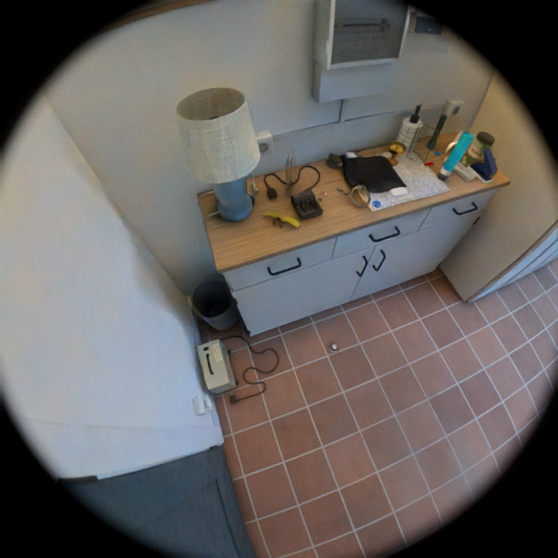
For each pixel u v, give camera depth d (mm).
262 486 1132
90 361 495
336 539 1000
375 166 978
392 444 1191
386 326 1490
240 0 528
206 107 678
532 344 1370
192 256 1271
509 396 1244
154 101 667
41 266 432
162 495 554
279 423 1269
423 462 1138
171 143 786
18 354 322
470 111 1048
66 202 571
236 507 1044
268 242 830
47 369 373
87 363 484
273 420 1278
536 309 1476
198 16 533
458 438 1174
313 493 1108
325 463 1170
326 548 981
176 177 893
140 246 1021
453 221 1090
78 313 507
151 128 726
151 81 623
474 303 1527
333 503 1081
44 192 490
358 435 1223
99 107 624
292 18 598
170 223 1054
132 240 952
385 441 1200
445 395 1283
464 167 950
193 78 654
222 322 1400
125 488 440
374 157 1005
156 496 529
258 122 827
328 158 982
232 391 1355
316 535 1015
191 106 650
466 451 1139
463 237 1400
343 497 1091
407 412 1259
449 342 1421
